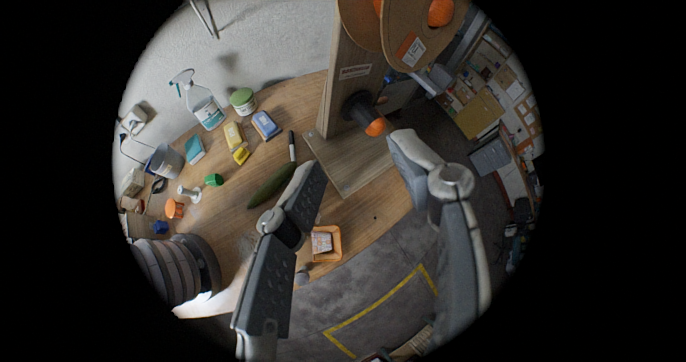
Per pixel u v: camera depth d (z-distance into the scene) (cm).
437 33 10.0
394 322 72.6
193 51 21.9
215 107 35.6
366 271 98.1
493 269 83.8
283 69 49.5
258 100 46.7
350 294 88.2
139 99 16.1
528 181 67.7
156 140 31.0
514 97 76.7
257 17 25.8
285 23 32.5
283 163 37.5
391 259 103.0
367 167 37.1
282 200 5.1
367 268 99.3
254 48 35.0
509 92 81.8
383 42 9.4
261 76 46.5
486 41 70.3
